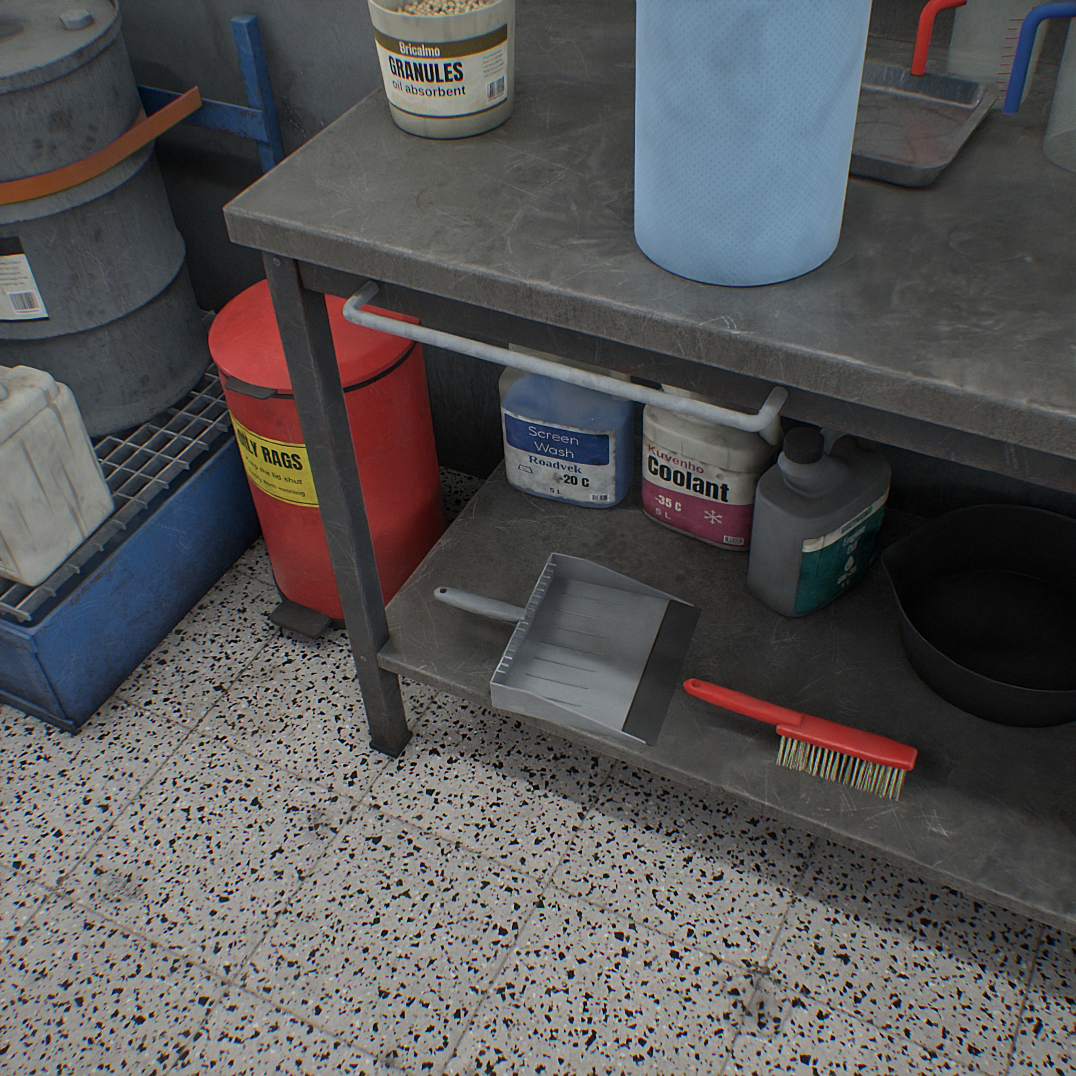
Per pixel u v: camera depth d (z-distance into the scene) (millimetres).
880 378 994
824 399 1077
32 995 1605
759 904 1652
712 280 1080
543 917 1652
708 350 1055
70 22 1741
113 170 1795
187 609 2061
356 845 1743
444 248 1145
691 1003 1560
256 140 1927
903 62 1380
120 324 1918
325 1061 1528
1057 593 1712
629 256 1123
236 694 1944
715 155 1001
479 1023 1554
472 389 2138
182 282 2023
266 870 1720
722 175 1011
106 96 1745
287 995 1590
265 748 1868
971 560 1740
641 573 1780
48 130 1692
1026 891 1403
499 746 1852
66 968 1630
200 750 1870
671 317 1053
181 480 2293
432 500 1967
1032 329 1019
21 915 1687
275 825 1771
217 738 1885
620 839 1731
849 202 1173
